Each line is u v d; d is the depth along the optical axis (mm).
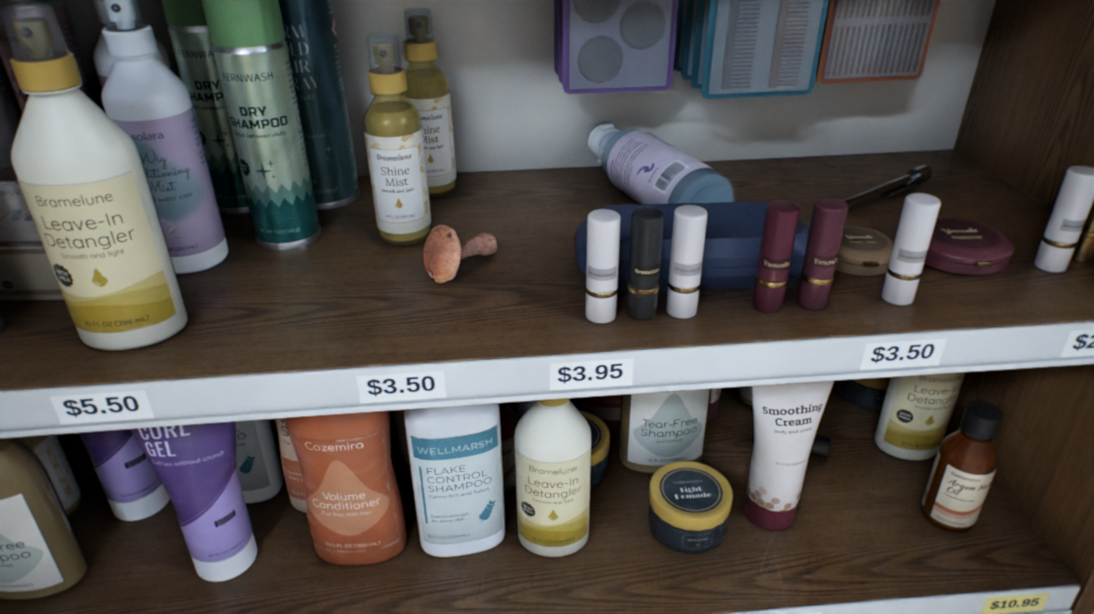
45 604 608
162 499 689
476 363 449
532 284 525
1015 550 643
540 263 551
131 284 441
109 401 437
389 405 456
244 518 617
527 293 515
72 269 431
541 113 684
